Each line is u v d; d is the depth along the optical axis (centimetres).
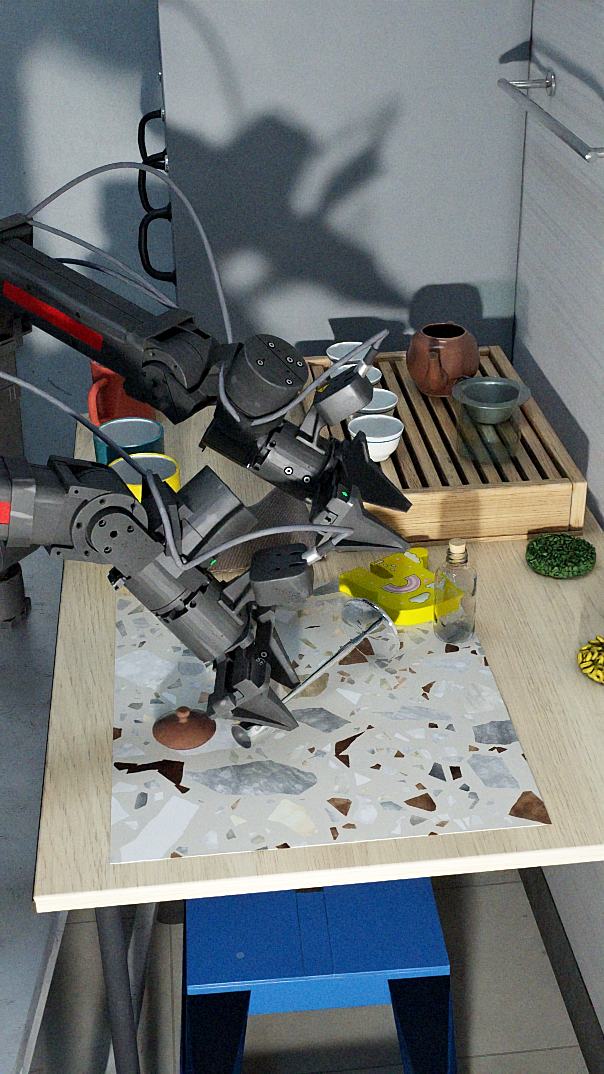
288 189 170.1
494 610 132.5
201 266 173.7
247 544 142.9
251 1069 172.3
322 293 177.3
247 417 115.8
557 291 161.4
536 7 161.9
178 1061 173.6
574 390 157.3
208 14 158.9
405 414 159.6
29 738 133.1
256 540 143.2
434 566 140.1
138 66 248.0
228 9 158.9
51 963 111.4
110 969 114.2
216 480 105.8
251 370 113.0
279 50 161.8
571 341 157.2
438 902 197.1
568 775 110.5
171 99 163.2
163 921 193.9
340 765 112.1
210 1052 130.5
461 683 121.9
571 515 143.8
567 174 154.1
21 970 107.1
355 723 117.0
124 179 257.8
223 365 116.4
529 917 194.2
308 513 147.6
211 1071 131.5
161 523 104.5
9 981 106.2
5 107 249.0
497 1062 172.5
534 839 104.0
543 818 105.9
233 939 131.6
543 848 103.1
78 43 245.0
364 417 150.7
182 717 114.6
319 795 108.8
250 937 131.8
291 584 106.3
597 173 143.4
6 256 125.9
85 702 120.6
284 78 163.4
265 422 115.3
